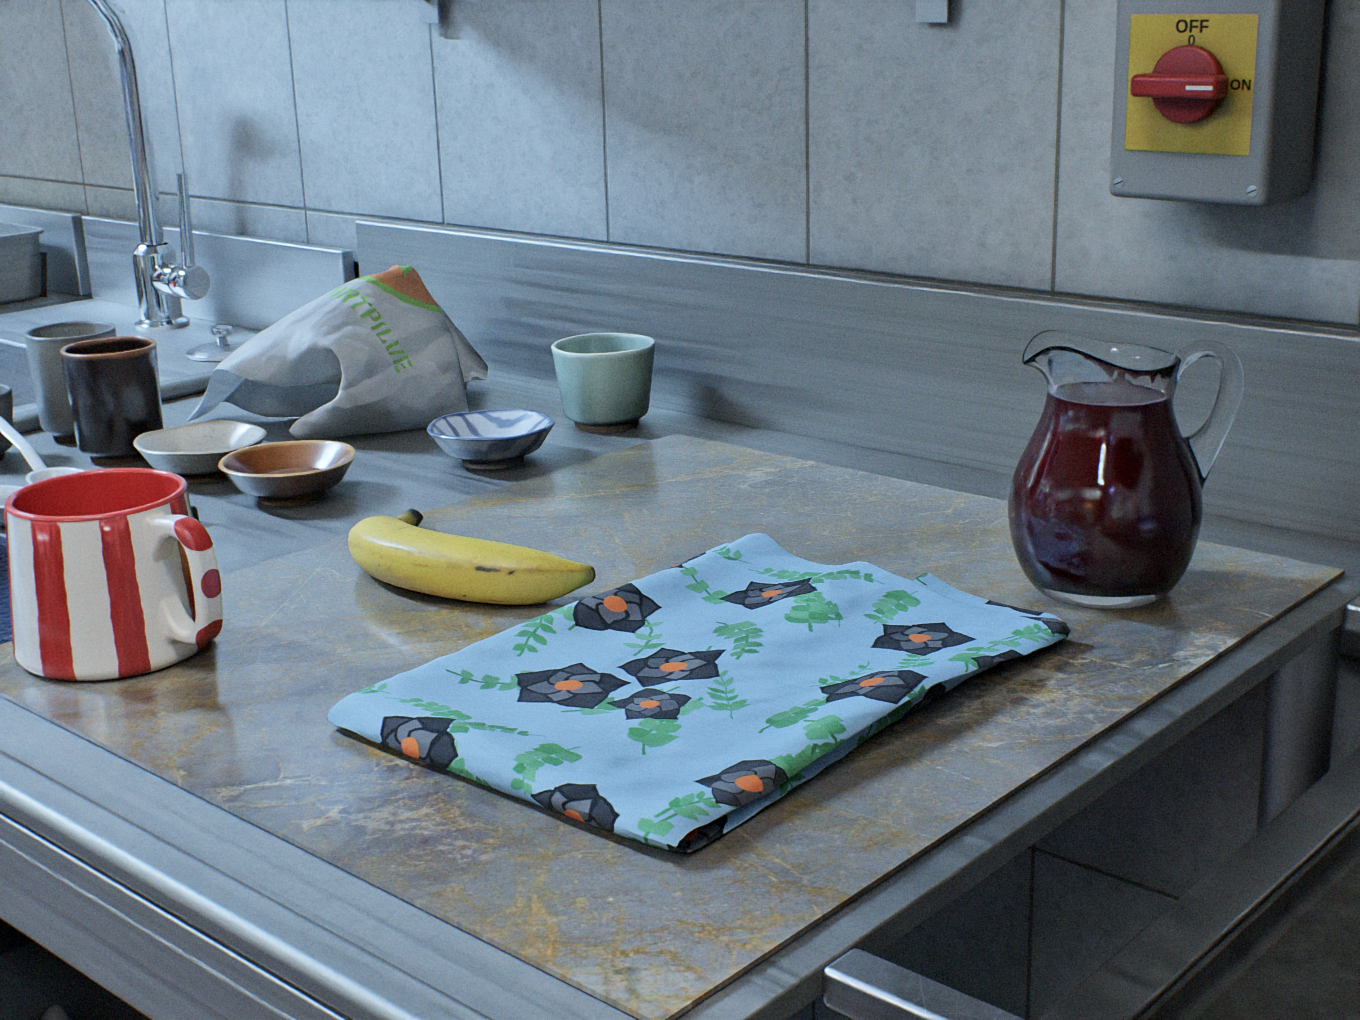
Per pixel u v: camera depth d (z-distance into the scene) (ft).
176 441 4.066
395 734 2.505
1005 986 4.256
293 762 2.506
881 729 2.532
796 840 2.239
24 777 2.403
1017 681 2.706
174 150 5.811
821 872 2.159
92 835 2.237
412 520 3.476
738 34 4.102
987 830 2.271
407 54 4.908
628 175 4.449
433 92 4.873
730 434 4.208
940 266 3.878
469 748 2.415
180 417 4.536
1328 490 3.326
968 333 3.789
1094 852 3.981
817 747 2.393
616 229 4.524
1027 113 3.641
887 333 3.935
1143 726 2.560
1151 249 3.527
